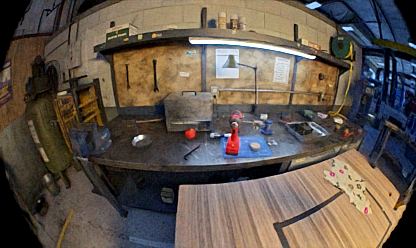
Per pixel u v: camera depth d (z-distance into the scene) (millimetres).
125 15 864
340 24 3088
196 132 953
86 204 827
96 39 895
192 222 398
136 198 994
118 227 753
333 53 1122
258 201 487
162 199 1002
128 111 1216
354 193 334
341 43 895
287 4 939
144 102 1208
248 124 1087
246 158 682
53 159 761
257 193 531
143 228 838
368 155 1414
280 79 1240
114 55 985
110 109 1223
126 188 1080
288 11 973
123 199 941
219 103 1287
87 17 741
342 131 898
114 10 808
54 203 504
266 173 1063
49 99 755
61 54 813
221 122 1121
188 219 410
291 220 362
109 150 668
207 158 685
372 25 1552
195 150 750
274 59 1155
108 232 647
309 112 1216
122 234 696
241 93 1266
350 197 331
